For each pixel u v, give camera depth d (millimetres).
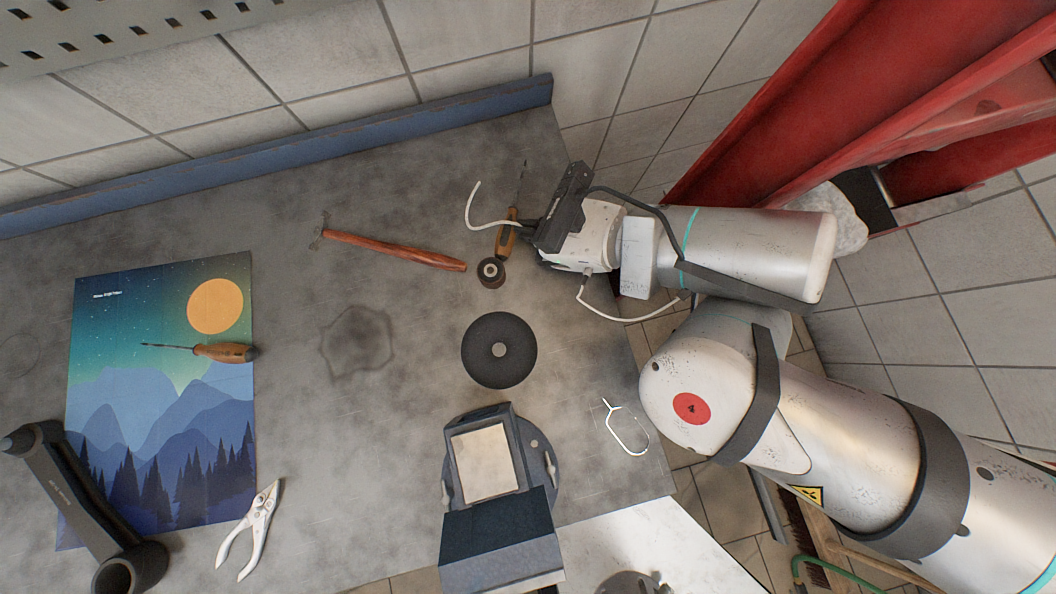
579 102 737
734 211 368
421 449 550
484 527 398
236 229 622
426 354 577
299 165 639
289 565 522
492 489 424
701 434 297
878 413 255
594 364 571
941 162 728
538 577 361
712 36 655
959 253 908
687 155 1128
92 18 369
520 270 602
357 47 496
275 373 575
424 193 631
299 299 597
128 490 542
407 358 576
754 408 265
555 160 640
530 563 366
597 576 684
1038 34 192
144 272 608
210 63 464
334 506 536
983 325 899
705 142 1074
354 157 646
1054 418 819
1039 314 799
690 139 1027
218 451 551
